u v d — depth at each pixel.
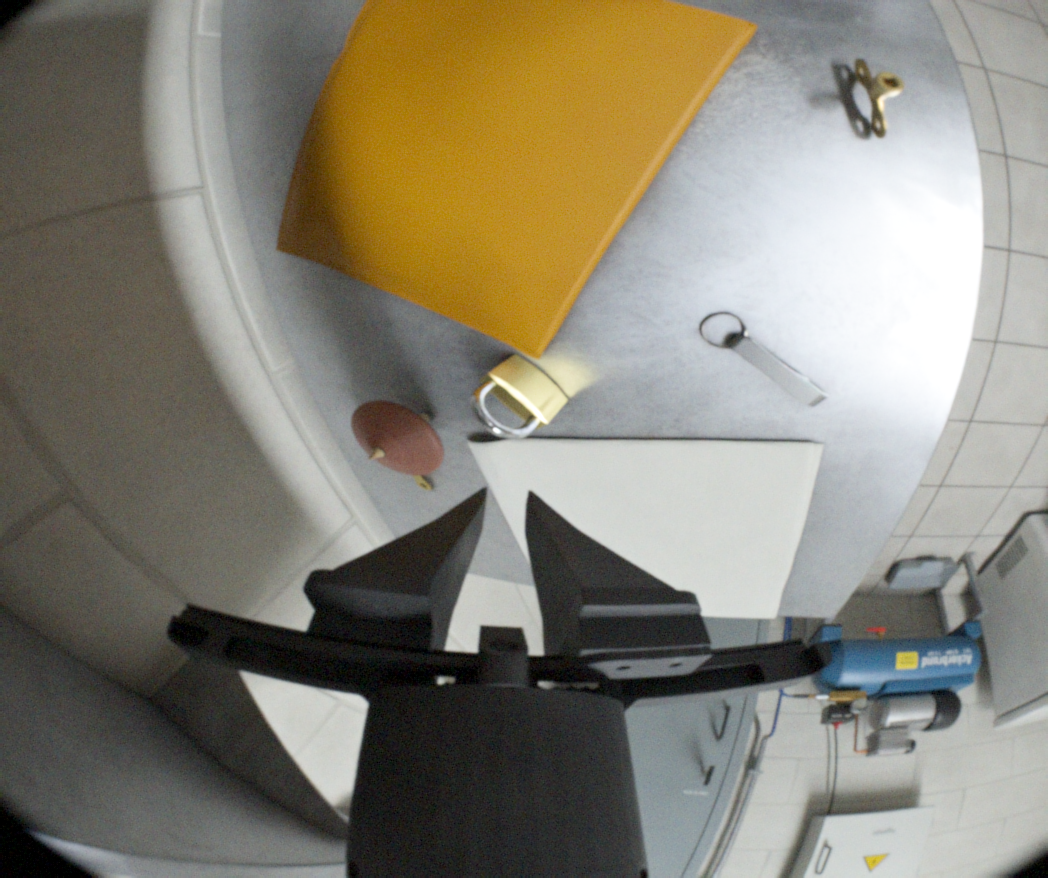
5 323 0.132
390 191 0.225
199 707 0.196
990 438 0.916
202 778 0.105
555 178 0.196
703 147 0.172
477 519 0.137
